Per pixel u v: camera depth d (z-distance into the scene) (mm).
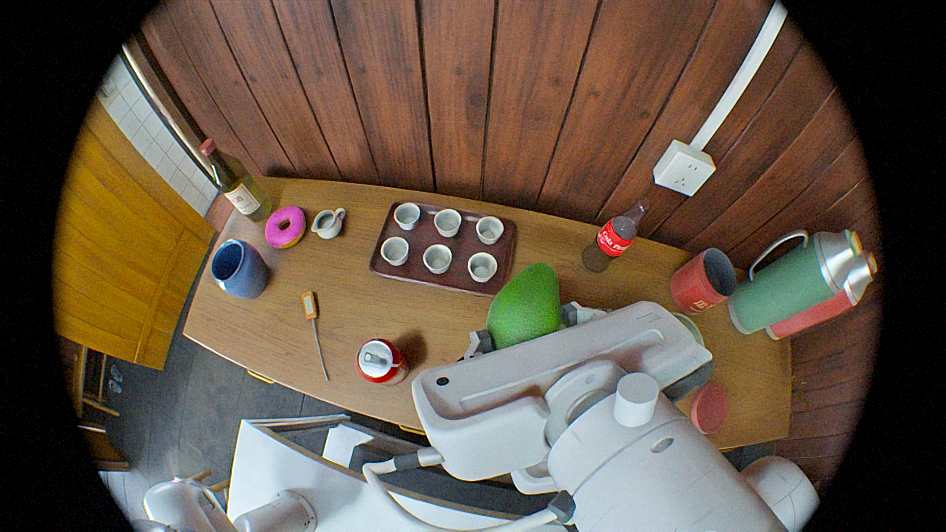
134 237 897
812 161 260
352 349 517
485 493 921
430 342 526
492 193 657
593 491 96
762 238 505
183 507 173
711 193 463
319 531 460
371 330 531
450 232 563
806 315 391
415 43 347
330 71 401
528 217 627
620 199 572
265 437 536
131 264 905
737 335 532
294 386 485
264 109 484
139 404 1086
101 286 695
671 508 67
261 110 488
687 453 84
